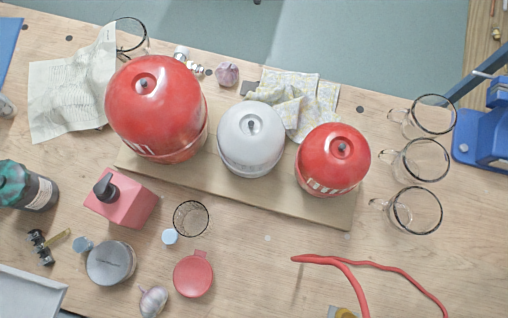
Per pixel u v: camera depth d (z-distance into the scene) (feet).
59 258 2.261
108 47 2.368
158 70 1.748
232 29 6.189
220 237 2.291
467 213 2.322
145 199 2.125
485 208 2.331
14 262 2.256
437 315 2.136
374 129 2.511
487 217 2.313
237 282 2.205
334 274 2.214
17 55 2.728
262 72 2.637
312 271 2.221
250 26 6.205
